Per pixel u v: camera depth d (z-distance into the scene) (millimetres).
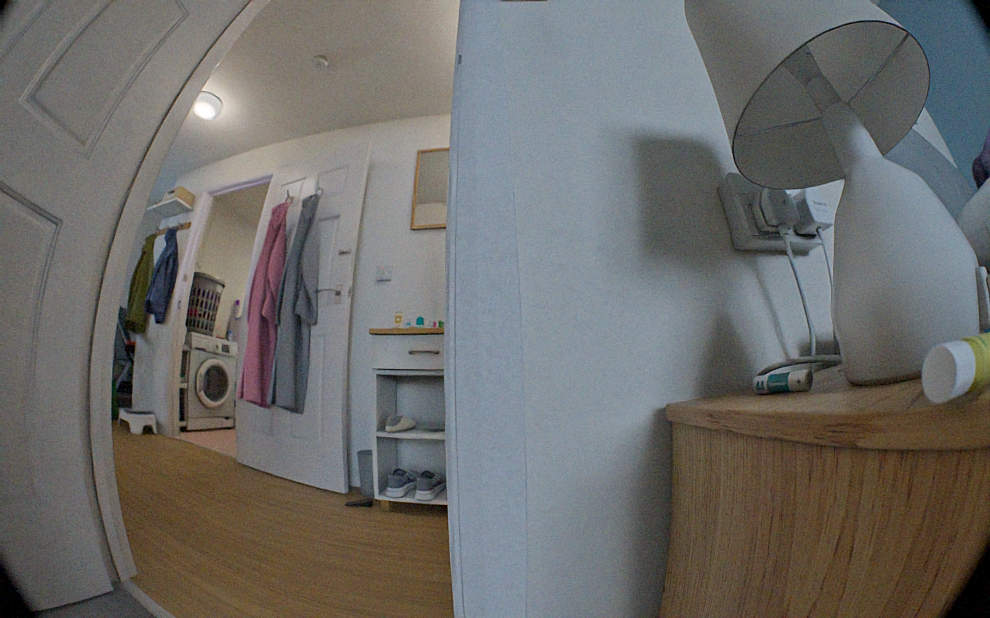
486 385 271
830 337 270
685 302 296
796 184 216
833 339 246
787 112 216
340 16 1248
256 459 1416
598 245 317
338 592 542
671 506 224
